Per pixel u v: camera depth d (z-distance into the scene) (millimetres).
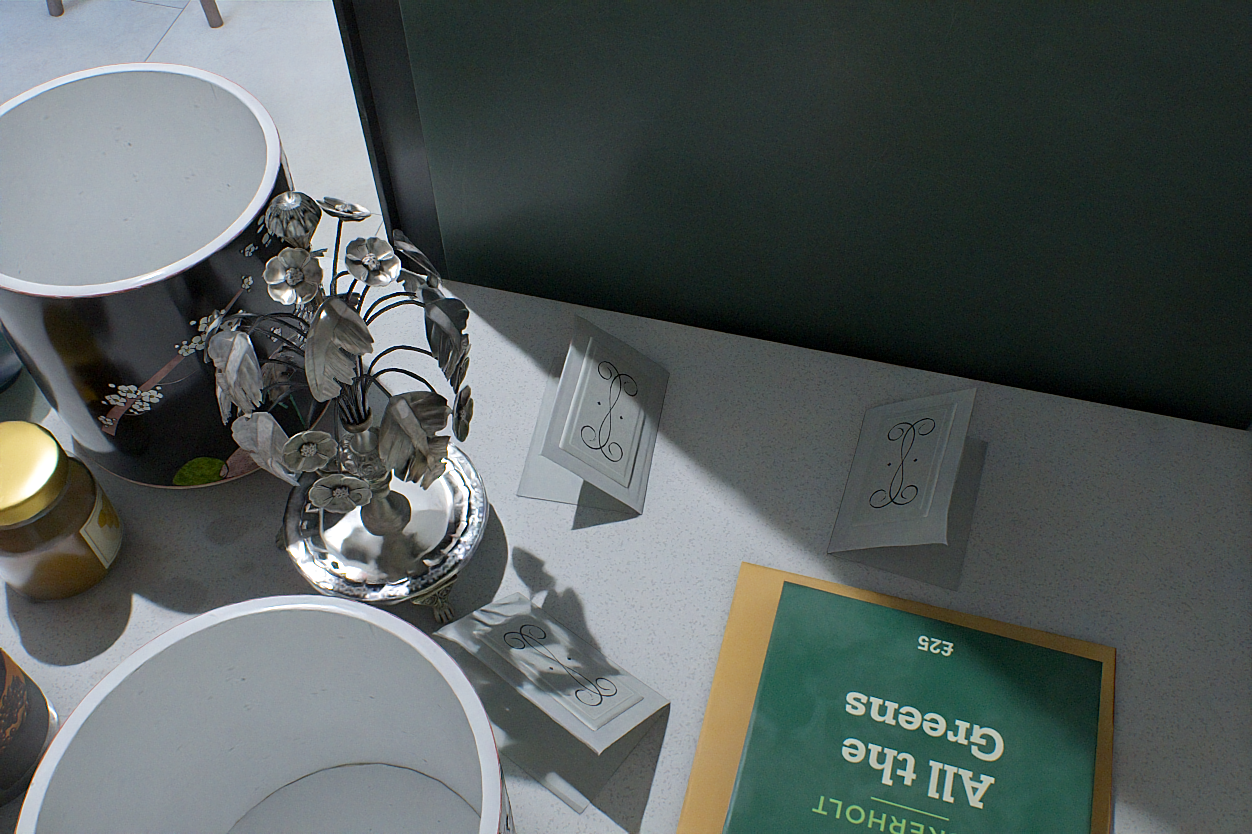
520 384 813
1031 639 700
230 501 761
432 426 604
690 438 788
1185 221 701
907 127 696
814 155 728
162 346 656
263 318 546
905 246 768
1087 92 650
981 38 640
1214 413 821
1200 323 760
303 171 2238
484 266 883
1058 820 619
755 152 737
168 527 750
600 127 751
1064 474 772
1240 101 633
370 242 544
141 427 707
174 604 720
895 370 820
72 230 770
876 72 672
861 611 686
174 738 549
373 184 2219
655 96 722
